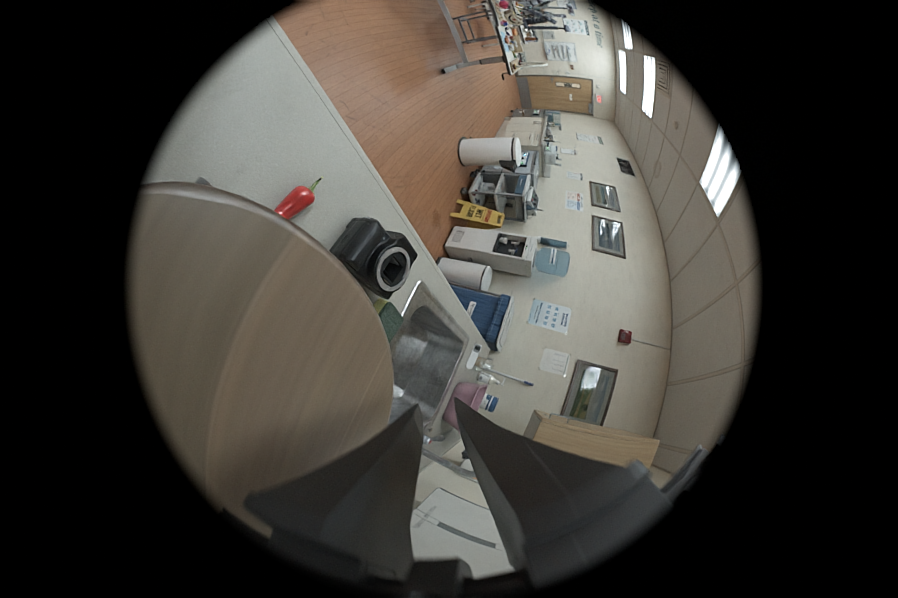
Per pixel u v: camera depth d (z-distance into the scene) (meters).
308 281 0.066
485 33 1.750
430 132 1.612
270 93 0.105
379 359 0.112
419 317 0.696
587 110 3.399
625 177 2.324
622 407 1.232
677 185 1.189
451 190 2.202
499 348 1.741
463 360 0.937
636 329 1.492
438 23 1.002
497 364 1.889
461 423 0.063
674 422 0.723
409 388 0.857
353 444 0.101
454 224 2.451
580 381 1.520
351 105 0.892
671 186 1.335
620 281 1.770
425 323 0.763
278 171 0.162
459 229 2.334
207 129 0.065
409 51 0.991
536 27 0.911
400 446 0.057
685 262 1.163
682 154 0.911
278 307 0.057
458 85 1.715
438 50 1.225
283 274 0.057
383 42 0.772
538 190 2.753
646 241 1.800
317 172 0.206
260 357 0.051
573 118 3.650
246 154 0.120
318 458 0.076
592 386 1.451
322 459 0.078
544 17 0.648
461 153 2.099
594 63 2.036
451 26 0.979
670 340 1.248
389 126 1.212
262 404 0.051
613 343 1.547
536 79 3.328
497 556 0.133
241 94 0.076
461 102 1.875
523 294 2.129
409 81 1.163
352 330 0.090
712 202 0.608
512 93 3.472
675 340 1.164
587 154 2.833
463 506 0.297
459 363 0.880
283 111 0.131
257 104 0.100
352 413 0.098
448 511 0.268
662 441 0.746
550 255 1.835
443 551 0.143
